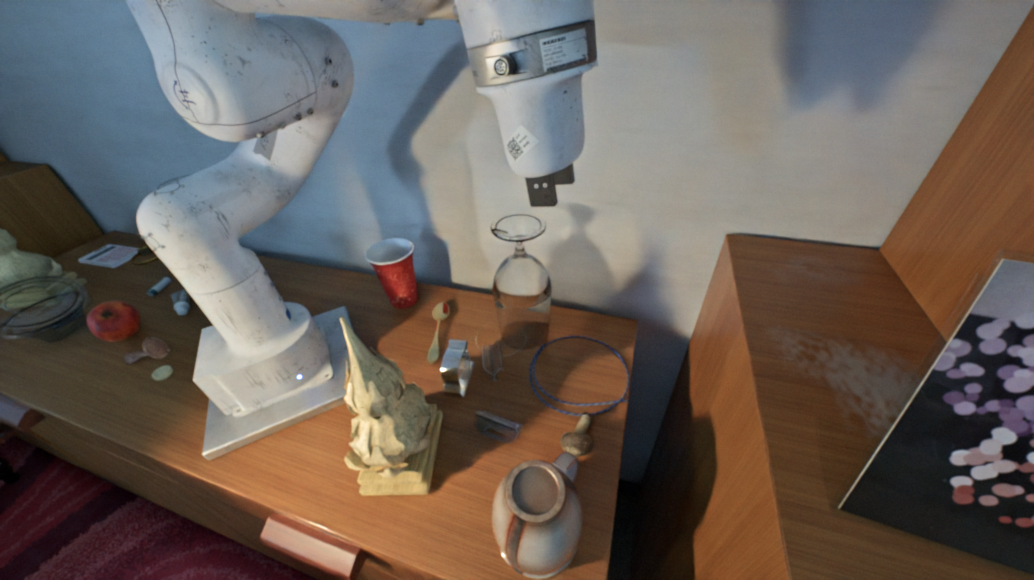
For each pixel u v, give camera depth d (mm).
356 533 397
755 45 391
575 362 563
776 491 253
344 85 364
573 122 235
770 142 441
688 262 568
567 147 237
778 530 237
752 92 417
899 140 402
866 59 371
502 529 323
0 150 985
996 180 319
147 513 1069
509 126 226
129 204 948
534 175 241
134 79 685
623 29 418
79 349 638
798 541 230
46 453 1232
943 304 354
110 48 658
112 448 608
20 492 1132
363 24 501
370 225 728
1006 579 209
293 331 512
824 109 406
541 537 307
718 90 425
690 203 513
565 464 373
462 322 644
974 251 330
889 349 342
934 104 375
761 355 344
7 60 760
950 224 361
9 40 723
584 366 556
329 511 415
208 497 600
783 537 232
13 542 1021
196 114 271
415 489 419
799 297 403
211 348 495
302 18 331
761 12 374
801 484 255
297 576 935
